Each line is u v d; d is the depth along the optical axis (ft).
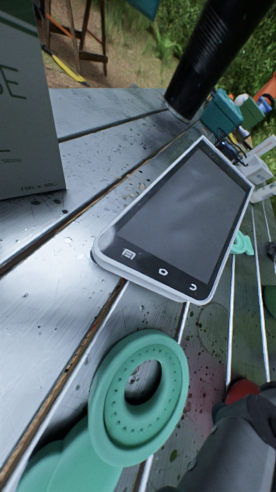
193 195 0.271
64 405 0.205
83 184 0.373
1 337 0.200
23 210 0.277
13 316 0.214
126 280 0.335
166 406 0.243
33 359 0.207
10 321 0.211
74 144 0.412
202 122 1.309
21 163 0.218
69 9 3.628
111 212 0.383
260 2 0.577
